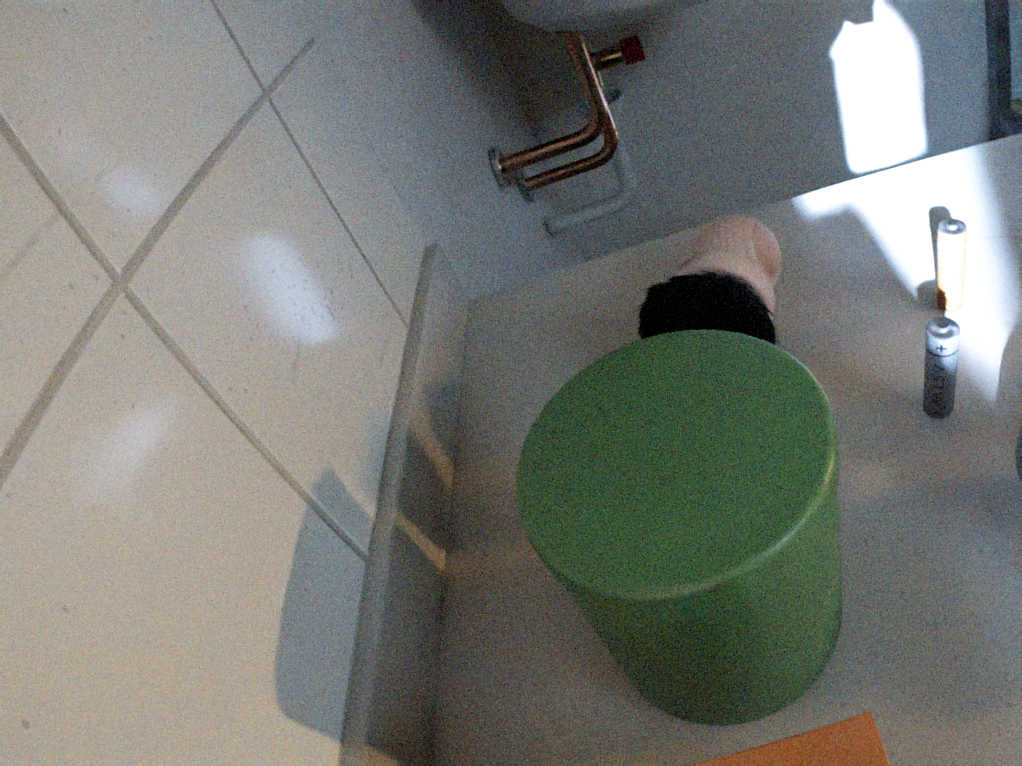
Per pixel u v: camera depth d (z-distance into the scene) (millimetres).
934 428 274
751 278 315
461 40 795
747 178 1195
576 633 275
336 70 401
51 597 133
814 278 368
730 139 1145
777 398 183
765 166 1178
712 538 161
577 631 276
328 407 282
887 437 281
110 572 153
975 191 366
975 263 328
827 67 1049
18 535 130
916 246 354
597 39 1034
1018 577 215
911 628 221
